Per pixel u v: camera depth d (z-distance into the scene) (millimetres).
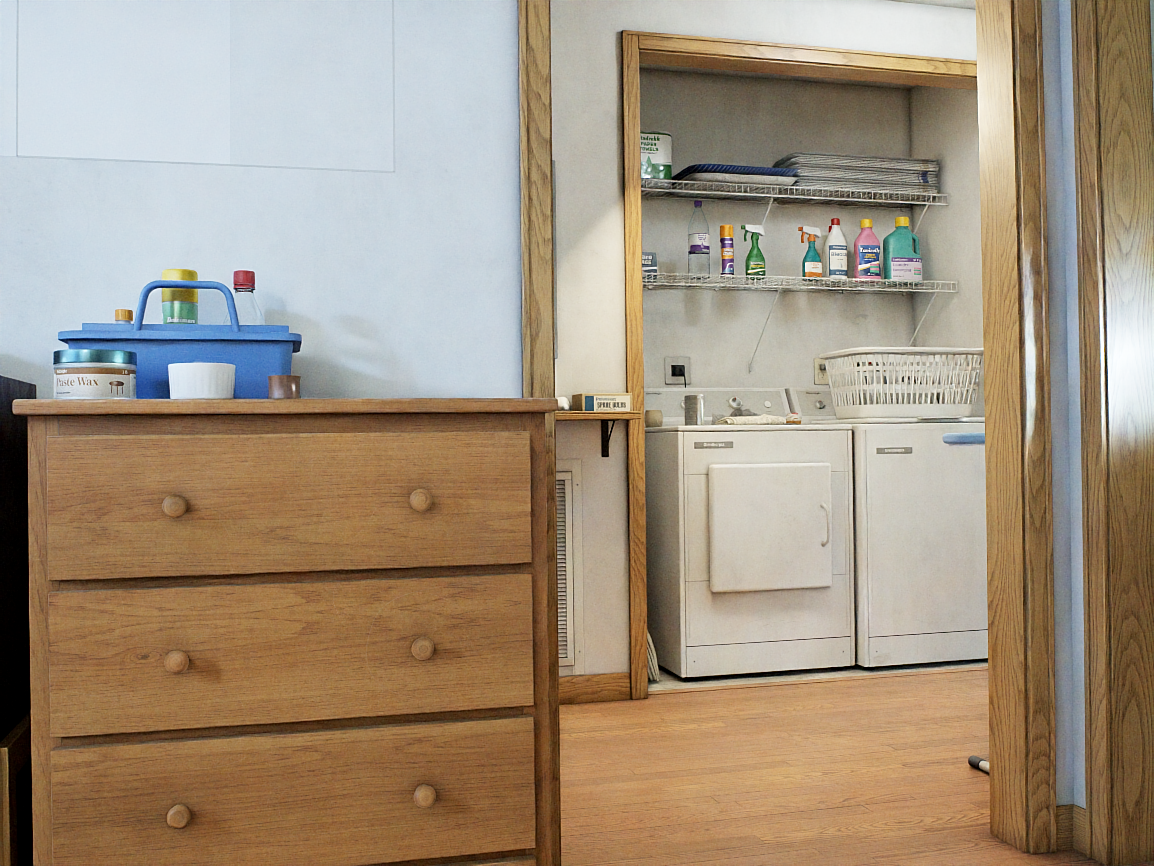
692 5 3897
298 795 1540
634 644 3791
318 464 1554
